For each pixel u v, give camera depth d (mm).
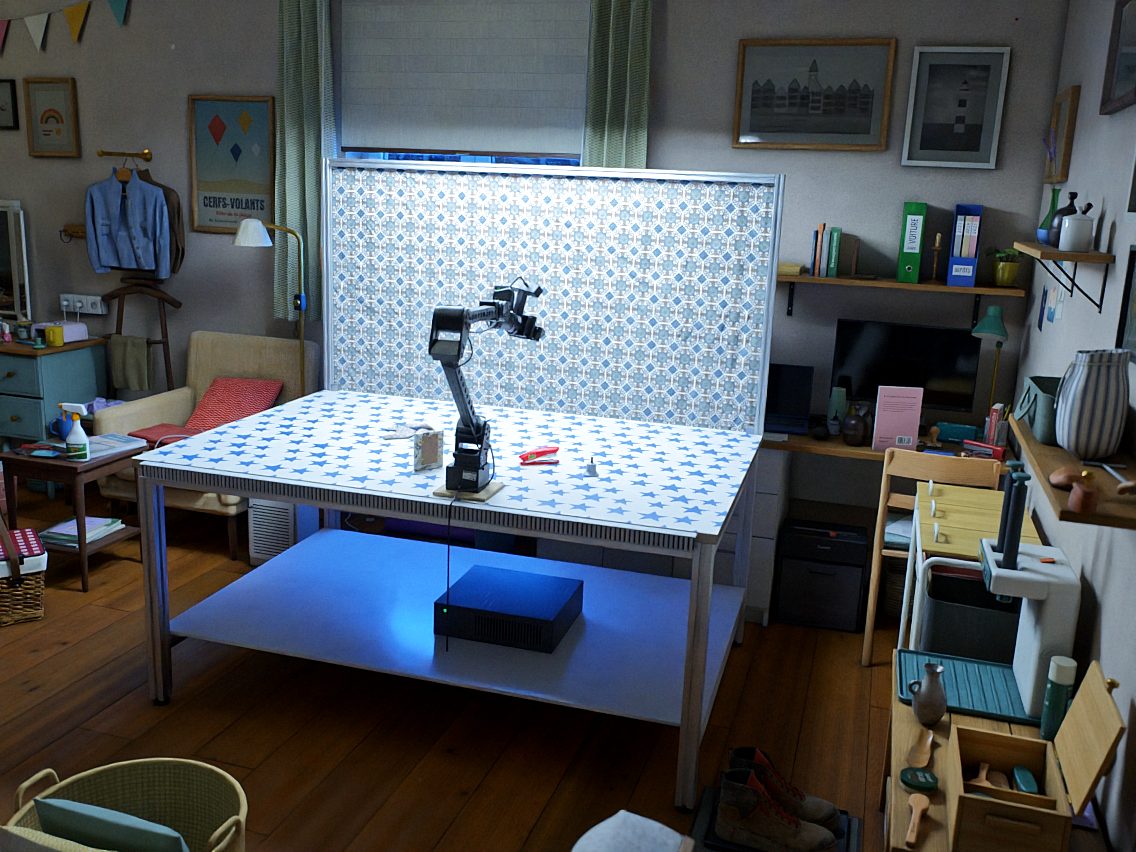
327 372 4064
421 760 2958
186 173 5013
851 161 4081
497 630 3166
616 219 3638
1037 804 1921
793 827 2574
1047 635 2328
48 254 5362
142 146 5058
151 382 5326
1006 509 2470
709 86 4188
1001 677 2584
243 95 4835
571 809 2755
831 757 3062
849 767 3013
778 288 4266
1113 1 2897
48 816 2103
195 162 4968
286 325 5014
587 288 3719
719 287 3584
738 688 3464
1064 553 2737
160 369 5292
